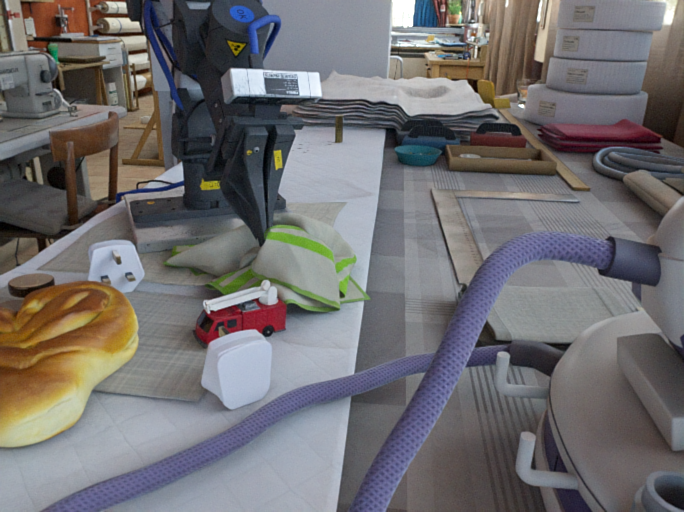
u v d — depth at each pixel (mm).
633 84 1622
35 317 419
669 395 295
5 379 373
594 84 1613
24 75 2105
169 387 432
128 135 5810
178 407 417
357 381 426
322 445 385
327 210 839
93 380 412
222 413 412
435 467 397
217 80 603
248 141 545
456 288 662
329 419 408
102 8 7224
